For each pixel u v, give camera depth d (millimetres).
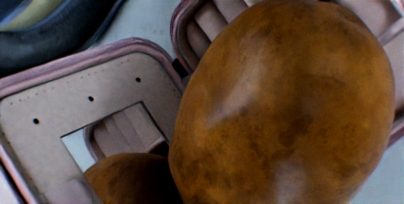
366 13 228
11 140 200
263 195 182
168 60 261
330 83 167
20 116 207
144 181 225
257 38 177
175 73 261
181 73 260
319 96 166
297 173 174
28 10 319
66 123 217
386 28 224
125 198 216
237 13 244
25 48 367
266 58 172
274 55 171
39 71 220
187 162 199
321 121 167
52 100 218
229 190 189
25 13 322
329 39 167
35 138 206
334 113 166
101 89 235
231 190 188
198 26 261
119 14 313
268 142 173
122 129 232
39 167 200
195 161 195
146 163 230
